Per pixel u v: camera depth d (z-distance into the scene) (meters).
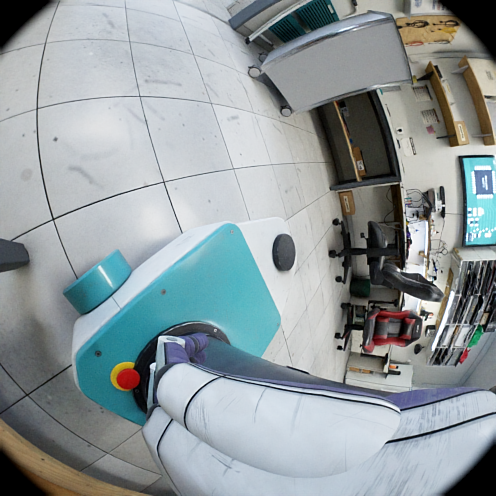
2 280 0.154
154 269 0.266
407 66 0.386
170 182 0.470
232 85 0.664
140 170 0.402
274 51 0.761
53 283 0.248
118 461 0.227
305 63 0.625
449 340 1.399
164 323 0.231
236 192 0.667
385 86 0.565
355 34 0.367
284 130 1.013
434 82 0.701
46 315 0.226
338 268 1.774
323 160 1.616
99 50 0.224
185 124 0.496
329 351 1.637
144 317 0.211
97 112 0.290
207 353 0.199
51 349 0.218
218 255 0.312
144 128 0.397
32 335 0.191
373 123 1.496
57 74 0.166
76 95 0.233
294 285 0.989
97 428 0.234
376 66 0.484
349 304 2.112
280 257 0.438
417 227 1.654
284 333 0.906
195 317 0.271
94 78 0.252
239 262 0.349
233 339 0.329
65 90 0.204
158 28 0.338
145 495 0.131
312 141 1.423
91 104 0.272
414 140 1.277
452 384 1.563
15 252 0.147
